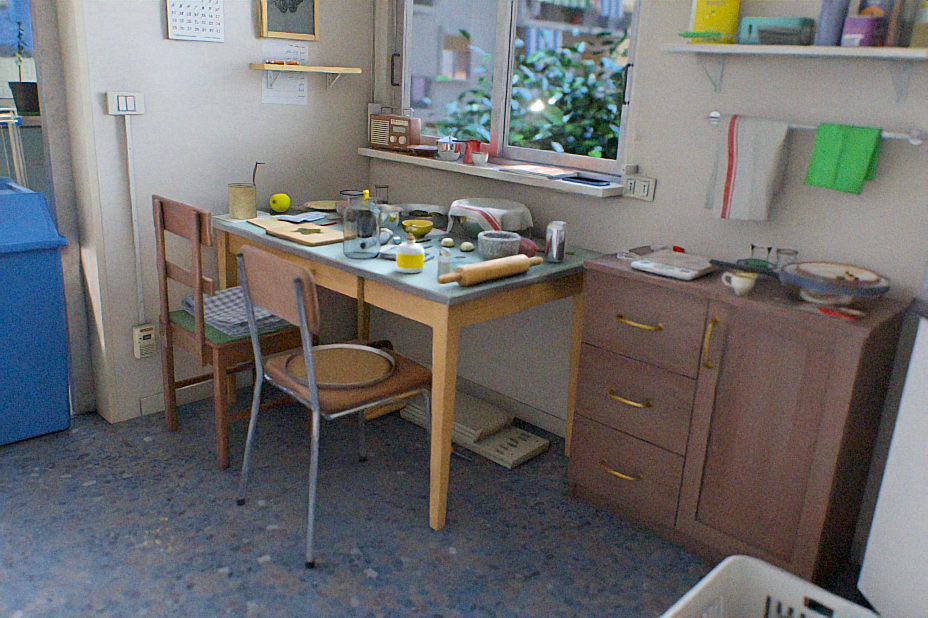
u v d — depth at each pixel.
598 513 2.447
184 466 2.590
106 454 2.639
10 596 1.936
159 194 2.777
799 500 1.986
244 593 1.994
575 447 2.458
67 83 2.569
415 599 2.007
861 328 1.787
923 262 2.003
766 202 2.155
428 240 2.630
